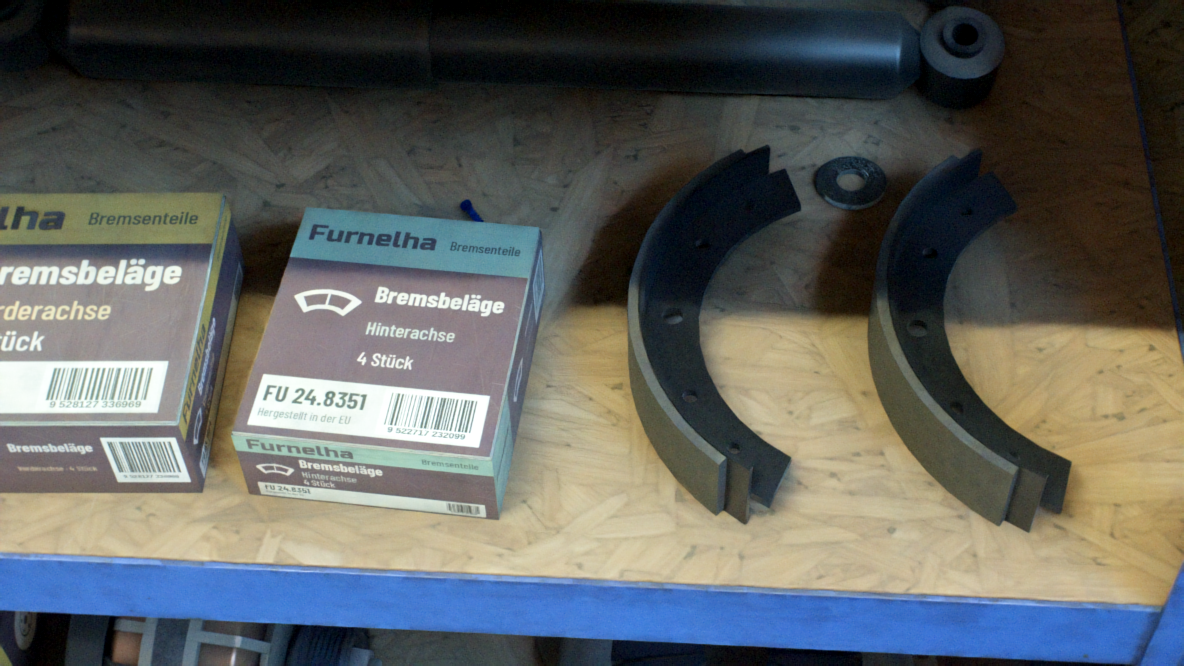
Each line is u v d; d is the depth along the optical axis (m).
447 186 0.867
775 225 0.845
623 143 0.883
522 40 0.874
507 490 0.751
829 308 0.811
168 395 0.722
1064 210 0.847
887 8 0.944
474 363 0.737
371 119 0.899
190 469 0.740
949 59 0.868
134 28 0.879
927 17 0.939
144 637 0.989
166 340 0.741
